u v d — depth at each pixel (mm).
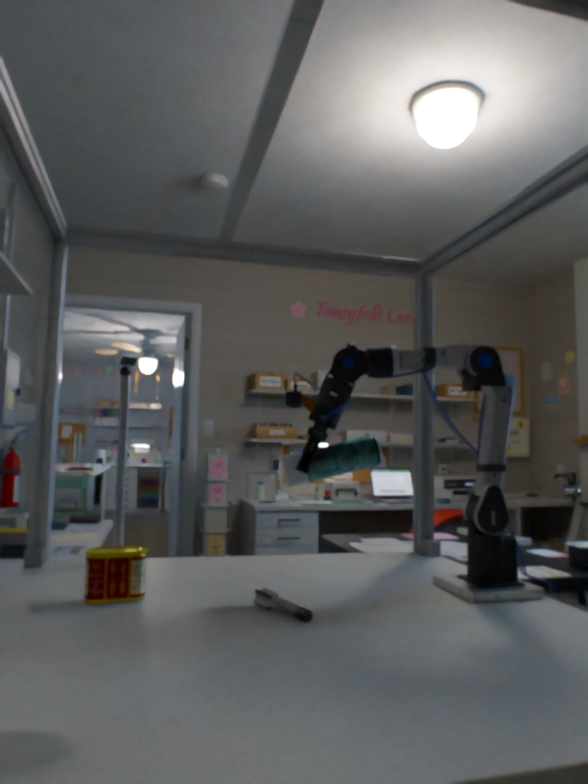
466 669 665
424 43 1843
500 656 708
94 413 9429
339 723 529
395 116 2267
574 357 4077
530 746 488
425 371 1102
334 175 2781
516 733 512
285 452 4005
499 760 466
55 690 584
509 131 2350
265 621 840
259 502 3515
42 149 2565
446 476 3875
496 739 501
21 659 664
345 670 658
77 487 4964
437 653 718
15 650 693
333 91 2114
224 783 428
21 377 3346
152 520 8142
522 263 4024
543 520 4299
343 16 1733
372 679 633
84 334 6999
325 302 4189
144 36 1834
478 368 1038
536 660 695
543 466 4359
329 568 1222
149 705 557
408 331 4332
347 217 3291
